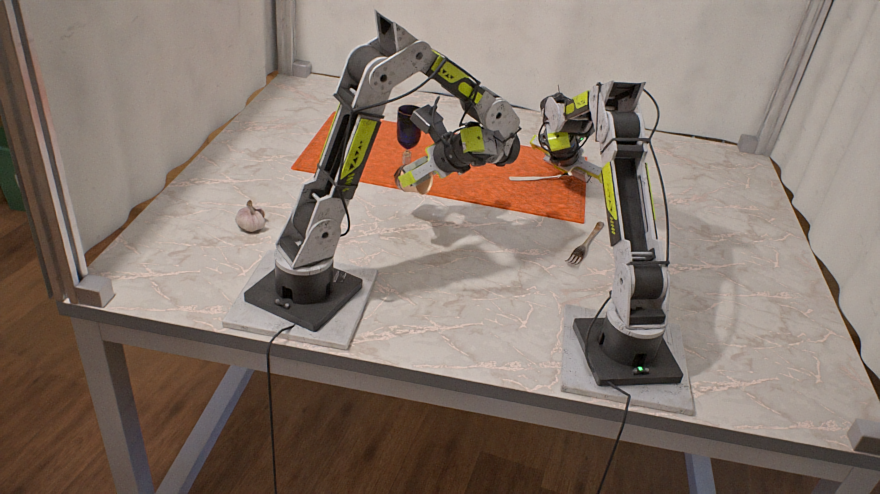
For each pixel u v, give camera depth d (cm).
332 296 118.3
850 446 107.9
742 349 123.6
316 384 225.0
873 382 255.8
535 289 130.8
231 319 113.3
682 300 133.2
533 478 205.3
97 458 194.0
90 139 117.9
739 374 118.3
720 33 178.8
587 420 112.8
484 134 124.0
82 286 112.1
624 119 116.6
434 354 114.0
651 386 111.8
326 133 170.2
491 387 110.5
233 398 189.6
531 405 111.4
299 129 171.2
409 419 217.8
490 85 194.8
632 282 108.1
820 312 135.0
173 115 144.9
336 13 189.9
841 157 151.3
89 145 118.0
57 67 107.0
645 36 181.6
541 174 165.8
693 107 190.6
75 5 107.3
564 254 141.0
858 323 131.1
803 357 123.7
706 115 191.5
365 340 114.8
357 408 219.0
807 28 169.6
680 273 140.3
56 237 106.4
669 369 113.2
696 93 188.3
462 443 212.7
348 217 110.4
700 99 189.1
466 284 129.6
